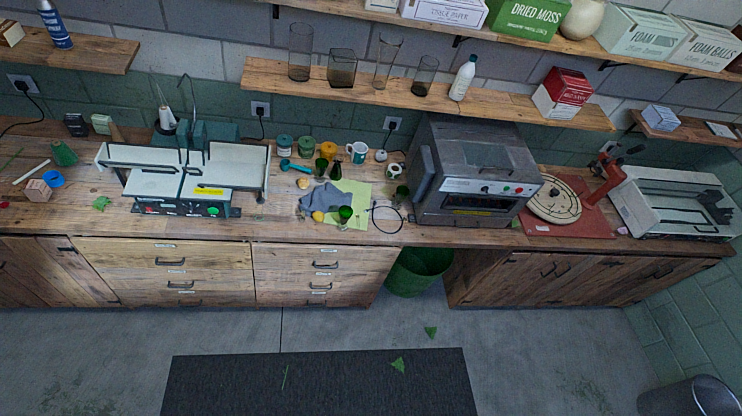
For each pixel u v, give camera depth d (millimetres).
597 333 2646
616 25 1390
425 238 1708
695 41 1420
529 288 2278
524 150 1663
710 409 2178
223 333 2127
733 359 2114
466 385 2230
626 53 1430
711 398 2176
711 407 2175
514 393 2265
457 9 1239
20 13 1326
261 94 1688
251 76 1427
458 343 2384
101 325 2022
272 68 1486
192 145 1550
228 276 1811
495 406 2195
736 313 2111
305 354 2146
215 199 1402
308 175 1792
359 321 2336
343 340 2244
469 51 1596
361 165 1907
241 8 1374
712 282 2239
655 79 1803
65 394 1808
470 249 2270
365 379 2130
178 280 1802
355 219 1686
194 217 1526
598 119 1776
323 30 1467
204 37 1453
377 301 2444
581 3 1325
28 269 1603
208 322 2146
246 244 1591
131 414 1815
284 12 1398
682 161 2354
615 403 2360
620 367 2521
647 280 2334
